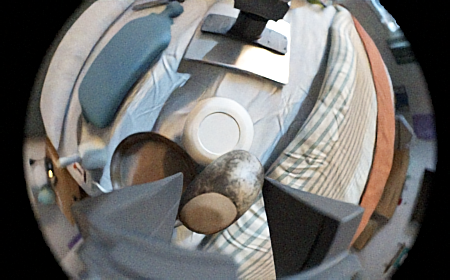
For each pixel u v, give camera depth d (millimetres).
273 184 81
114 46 134
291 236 51
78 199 317
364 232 699
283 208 65
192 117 143
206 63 224
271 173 194
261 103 247
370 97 227
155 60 206
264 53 223
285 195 65
